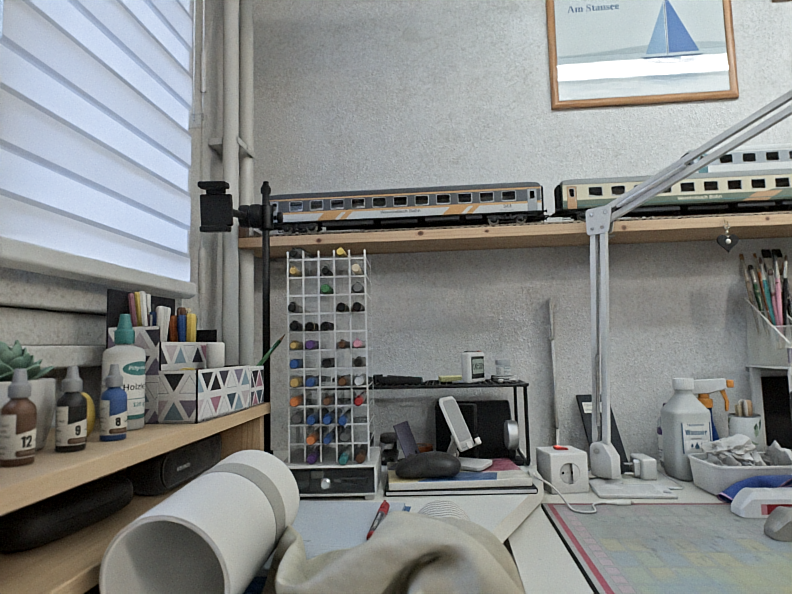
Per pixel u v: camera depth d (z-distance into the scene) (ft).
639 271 4.321
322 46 4.737
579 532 2.653
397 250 4.370
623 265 4.336
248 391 2.780
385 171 4.586
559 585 2.117
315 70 4.724
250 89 4.276
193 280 3.544
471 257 4.454
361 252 4.421
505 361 4.063
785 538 2.470
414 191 4.009
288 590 1.389
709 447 3.413
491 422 4.037
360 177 4.601
